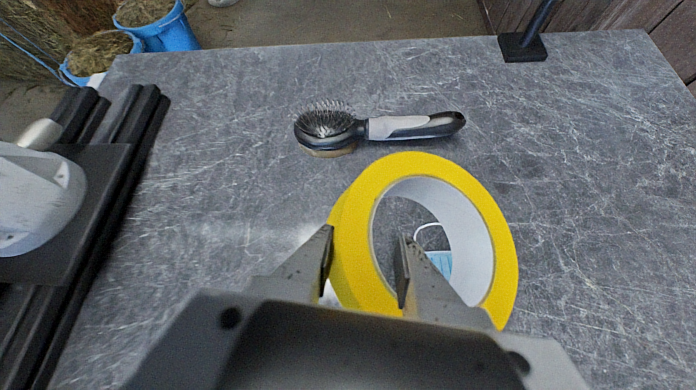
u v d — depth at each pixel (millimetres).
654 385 227
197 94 441
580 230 289
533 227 295
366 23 1635
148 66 486
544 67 398
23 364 248
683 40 541
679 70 549
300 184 346
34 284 276
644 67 381
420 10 1644
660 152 321
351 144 356
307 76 436
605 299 258
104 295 305
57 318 282
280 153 372
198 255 316
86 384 266
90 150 345
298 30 1666
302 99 414
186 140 398
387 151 357
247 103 421
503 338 69
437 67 418
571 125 349
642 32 412
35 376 259
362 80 420
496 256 148
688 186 299
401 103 392
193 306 73
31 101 1595
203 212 341
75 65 1104
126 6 1233
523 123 357
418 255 120
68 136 382
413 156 158
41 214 275
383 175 147
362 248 128
